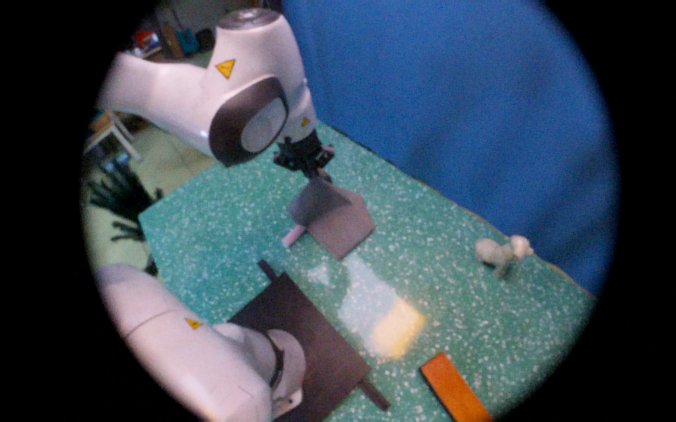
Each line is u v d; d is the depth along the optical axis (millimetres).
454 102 512
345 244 627
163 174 2006
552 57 319
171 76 243
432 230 648
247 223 702
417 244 627
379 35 533
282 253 637
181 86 234
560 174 419
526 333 472
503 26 344
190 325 190
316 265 610
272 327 501
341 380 433
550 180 443
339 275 591
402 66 548
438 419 394
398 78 579
